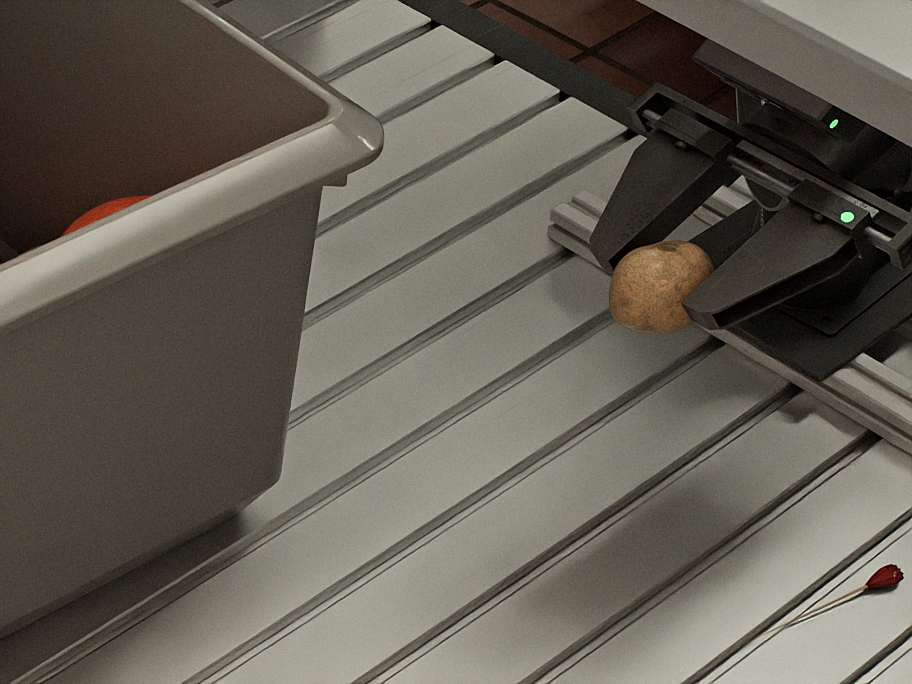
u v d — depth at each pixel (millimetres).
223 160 998
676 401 1258
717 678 1127
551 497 1205
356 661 1123
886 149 984
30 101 1120
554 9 2782
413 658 1140
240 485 1119
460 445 1227
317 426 1231
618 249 978
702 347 1295
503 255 1332
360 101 1422
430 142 1398
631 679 1124
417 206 1357
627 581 1168
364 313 1293
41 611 1102
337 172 896
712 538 1190
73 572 1076
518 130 1411
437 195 1365
